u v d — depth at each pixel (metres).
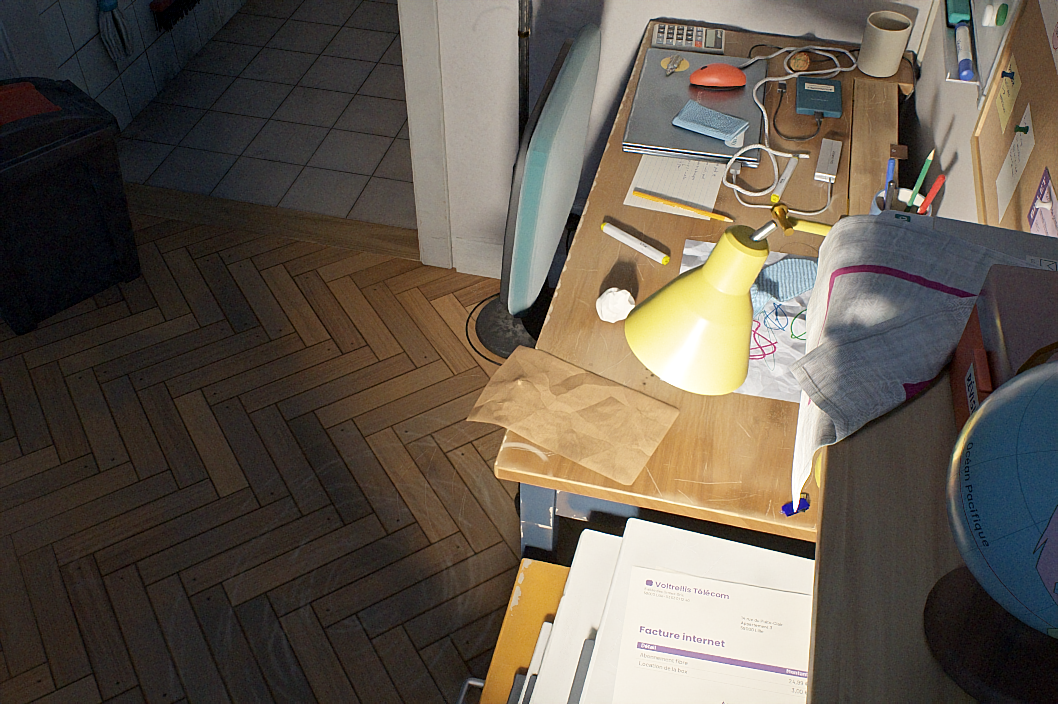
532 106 2.247
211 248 2.678
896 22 1.865
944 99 1.645
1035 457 0.442
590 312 1.423
